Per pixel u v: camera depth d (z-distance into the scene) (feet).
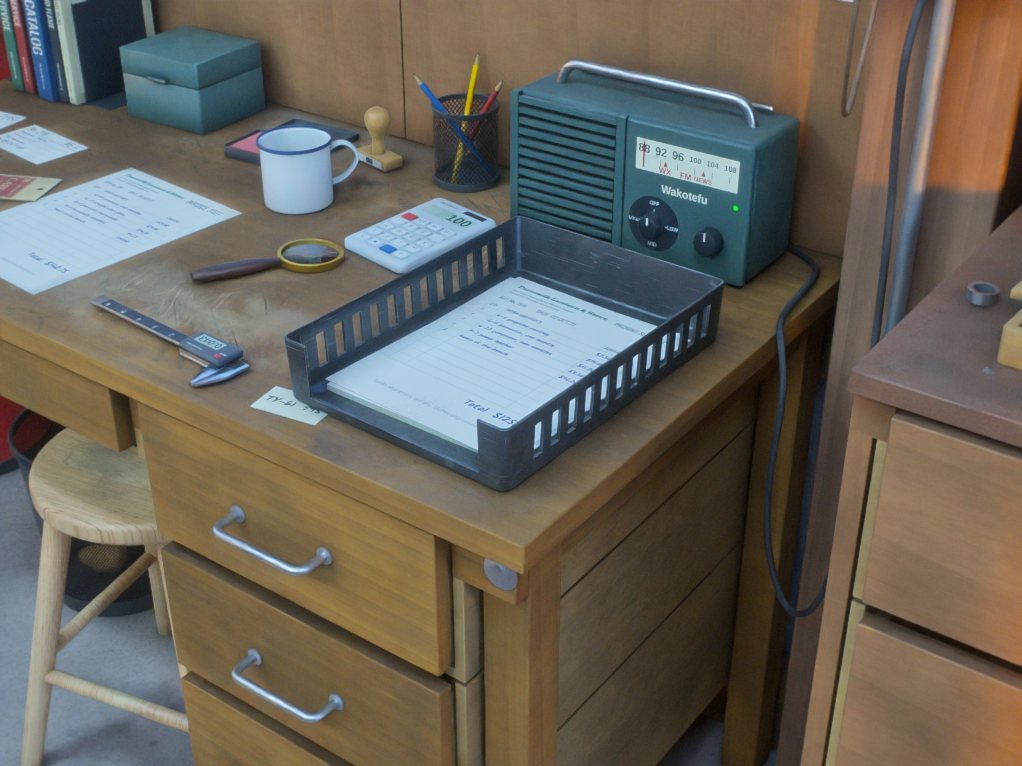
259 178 5.687
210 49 6.132
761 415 5.298
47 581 5.752
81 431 4.679
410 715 4.221
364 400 4.125
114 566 7.344
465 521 3.666
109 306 4.661
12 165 5.807
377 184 5.634
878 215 4.413
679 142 4.700
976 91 4.063
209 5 6.446
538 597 3.907
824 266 4.984
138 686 6.673
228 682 4.794
